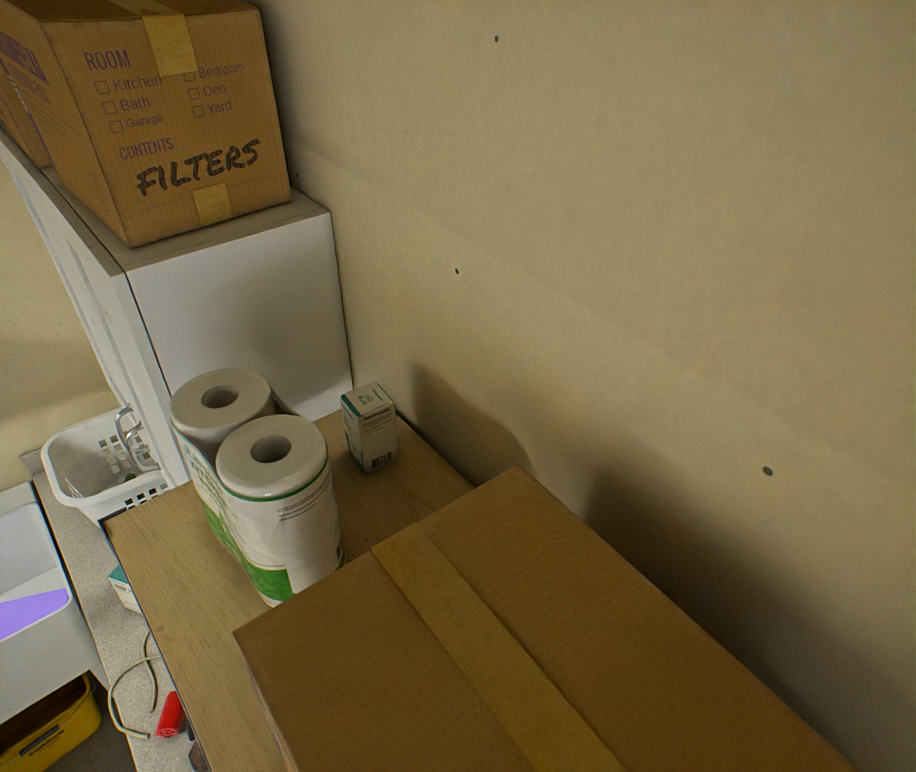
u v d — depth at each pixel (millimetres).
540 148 576
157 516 882
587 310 610
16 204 1800
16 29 782
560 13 504
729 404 523
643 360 578
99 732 2405
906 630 484
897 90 359
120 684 1651
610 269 567
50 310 1986
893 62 356
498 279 702
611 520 713
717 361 515
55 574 2281
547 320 663
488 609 510
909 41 350
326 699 457
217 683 704
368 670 473
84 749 2368
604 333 604
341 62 782
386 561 544
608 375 623
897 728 530
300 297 1010
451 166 690
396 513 886
